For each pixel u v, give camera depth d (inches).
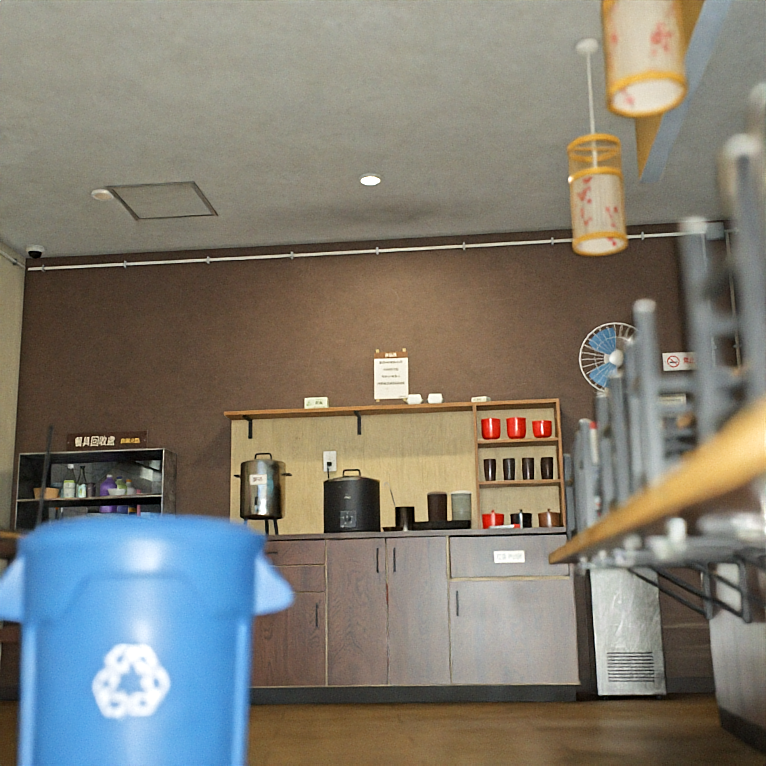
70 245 247.45
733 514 64.12
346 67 166.73
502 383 236.44
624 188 219.18
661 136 165.67
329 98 176.91
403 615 208.35
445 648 206.08
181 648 84.96
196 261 250.41
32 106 178.16
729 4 129.10
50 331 251.29
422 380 238.63
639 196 223.82
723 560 141.29
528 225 239.88
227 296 248.33
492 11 151.74
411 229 240.86
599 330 236.68
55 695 84.09
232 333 246.15
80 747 82.34
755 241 48.96
